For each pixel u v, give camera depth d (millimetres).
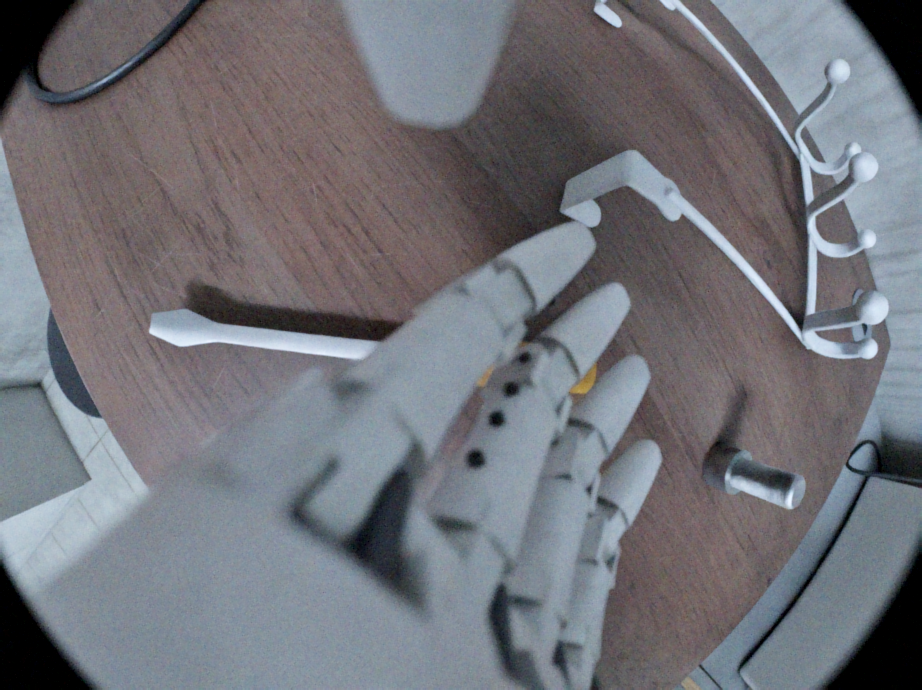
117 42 128
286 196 149
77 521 681
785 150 211
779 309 169
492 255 163
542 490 59
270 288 147
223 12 142
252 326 145
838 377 214
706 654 185
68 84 121
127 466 738
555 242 69
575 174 171
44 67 116
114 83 129
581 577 55
